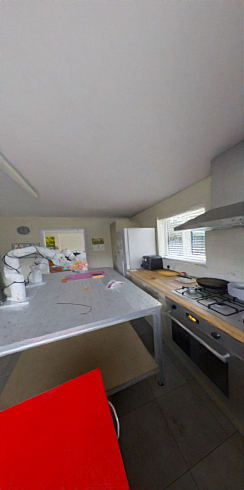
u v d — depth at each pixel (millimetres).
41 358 1095
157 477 616
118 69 460
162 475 620
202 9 347
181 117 652
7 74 460
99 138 760
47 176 1155
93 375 617
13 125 655
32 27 363
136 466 648
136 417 829
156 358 1005
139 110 608
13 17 346
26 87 500
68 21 356
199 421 798
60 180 1238
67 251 1342
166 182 1384
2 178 1155
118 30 375
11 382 912
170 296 1085
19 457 387
